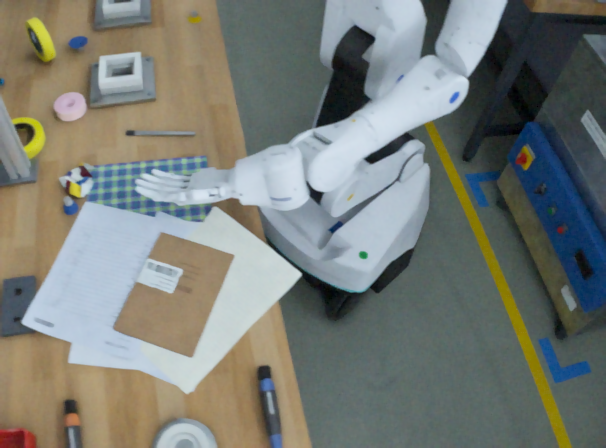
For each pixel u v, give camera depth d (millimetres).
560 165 1729
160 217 1011
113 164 1072
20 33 1286
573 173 1690
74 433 757
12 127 944
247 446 799
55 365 835
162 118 1156
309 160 913
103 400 814
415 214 1747
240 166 906
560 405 1771
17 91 1168
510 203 2096
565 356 1880
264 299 941
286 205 921
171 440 777
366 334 1866
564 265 1726
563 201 1692
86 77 1209
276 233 1705
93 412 801
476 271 2052
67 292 908
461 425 1710
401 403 1738
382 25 1094
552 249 1858
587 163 1613
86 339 863
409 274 2016
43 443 763
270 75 2552
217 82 1234
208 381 851
